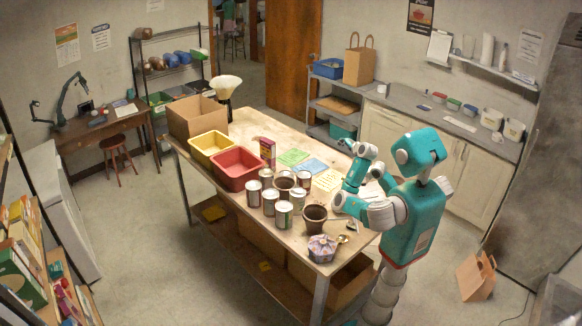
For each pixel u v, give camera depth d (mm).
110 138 2881
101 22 2483
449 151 2322
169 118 1989
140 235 2400
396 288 1129
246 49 8158
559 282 970
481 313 1724
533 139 1485
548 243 1583
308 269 1710
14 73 1998
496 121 2123
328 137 3568
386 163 2876
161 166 3281
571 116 1267
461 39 2315
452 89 2591
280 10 3709
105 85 2841
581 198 1337
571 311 944
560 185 1433
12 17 1807
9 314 494
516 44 1904
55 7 2029
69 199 1928
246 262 1991
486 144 1994
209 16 3328
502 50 2037
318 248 1183
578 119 1240
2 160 883
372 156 1092
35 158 1822
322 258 1172
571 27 1124
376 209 902
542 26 1665
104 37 2587
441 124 2252
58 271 1338
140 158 3418
